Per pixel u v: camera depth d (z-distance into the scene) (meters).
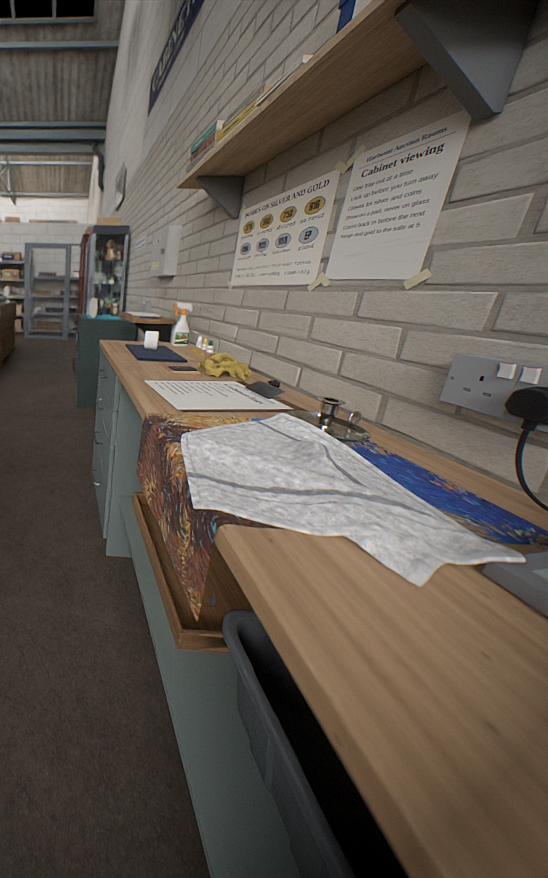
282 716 0.581
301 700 0.590
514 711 0.197
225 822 0.466
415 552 0.299
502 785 0.167
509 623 0.251
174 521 0.465
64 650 0.935
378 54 0.541
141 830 0.627
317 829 0.358
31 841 0.611
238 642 0.543
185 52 1.786
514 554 0.283
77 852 0.601
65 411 2.739
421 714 0.195
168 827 0.631
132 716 0.794
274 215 0.959
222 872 0.426
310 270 0.810
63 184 9.622
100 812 0.647
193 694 0.613
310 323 0.809
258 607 0.276
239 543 0.324
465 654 0.228
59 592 1.112
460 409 0.499
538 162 0.424
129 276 3.138
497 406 0.427
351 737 0.187
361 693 0.204
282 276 0.915
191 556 0.404
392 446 0.542
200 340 1.293
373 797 0.173
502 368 0.420
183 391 0.793
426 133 0.557
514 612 0.260
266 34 1.037
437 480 0.443
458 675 0.215
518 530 0.351
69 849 0.604
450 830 0.153
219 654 0.682
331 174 0.755
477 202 0.487
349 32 0.498
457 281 0.507
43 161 8.805
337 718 0.196
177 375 0.958
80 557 1.259
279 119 0.752
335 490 0.375
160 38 2.317
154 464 0.571
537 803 0.162
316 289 0.794
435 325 0.535
